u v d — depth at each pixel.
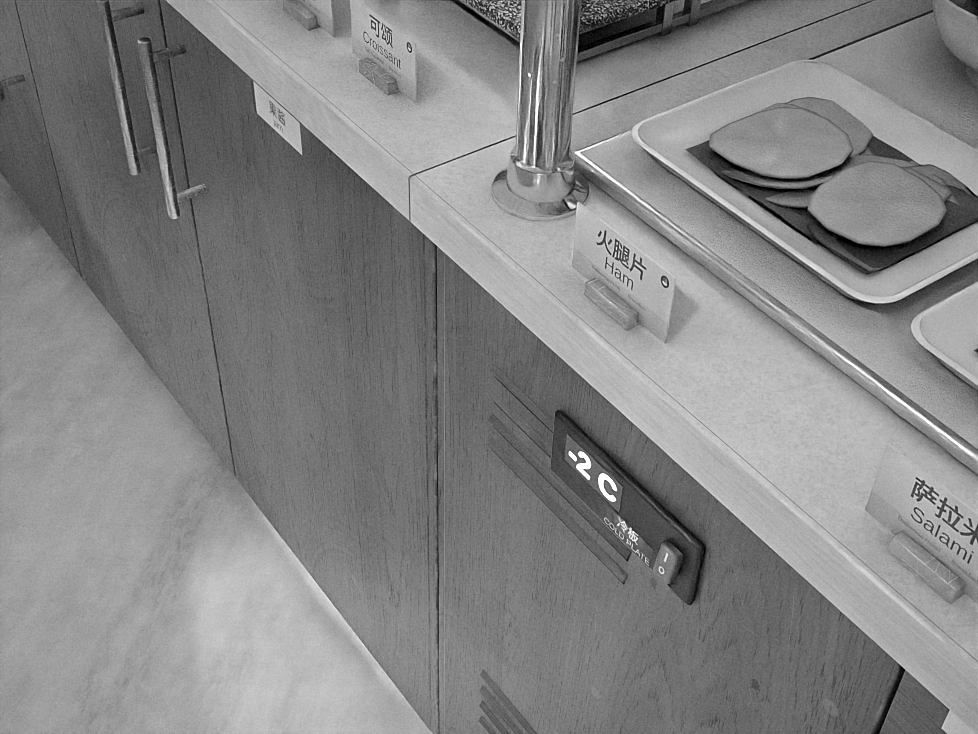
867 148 0.910
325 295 1.189
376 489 1.278
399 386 1.129
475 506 1.094
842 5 1.117
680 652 0.900
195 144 1.323
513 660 1.158
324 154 1.069
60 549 1.805
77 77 1.585
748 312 0.815
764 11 1.106
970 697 0.636
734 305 0.820
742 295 0.823
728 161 0.896
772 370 0.776
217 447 1.721
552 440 0.923
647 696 0.968
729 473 0.731
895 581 0.662
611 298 0.804
